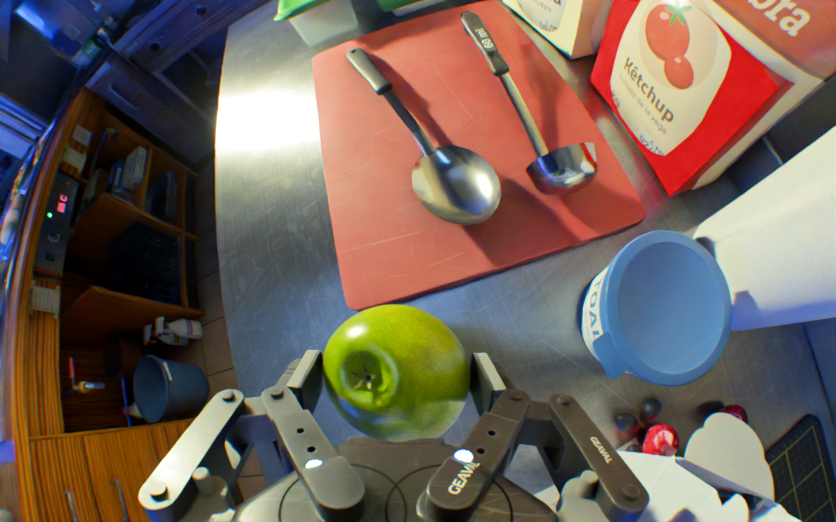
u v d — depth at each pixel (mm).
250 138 397
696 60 148
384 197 303
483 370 133
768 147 180
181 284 1269
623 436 211
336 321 294
